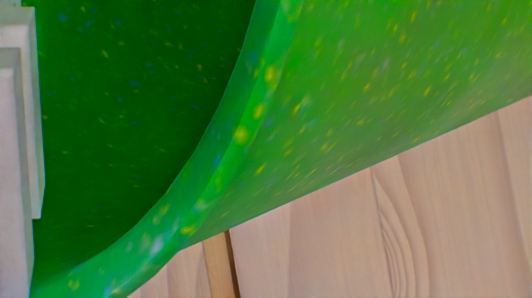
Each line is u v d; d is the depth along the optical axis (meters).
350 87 0.114
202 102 0.173
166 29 0.179
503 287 0.205
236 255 0.239
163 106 0.169
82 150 0.156
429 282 0.213
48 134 0.156
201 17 0.183
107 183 0.150
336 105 0.114
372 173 0.219
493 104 0.160
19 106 0.095
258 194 0.117
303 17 0.101
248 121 0.097
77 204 0.145
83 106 0.163
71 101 0.162
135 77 0.171
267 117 0.104
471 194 0.207
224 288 0.244
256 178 0.112
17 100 0.094
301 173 0.122
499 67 0.146
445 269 0.211
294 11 0.094
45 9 0.168
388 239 0.218
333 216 0.224
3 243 0.098
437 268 0.212
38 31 0.166
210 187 0.099
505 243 0.204
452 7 0.125
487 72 0.144
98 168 0.153
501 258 0.205
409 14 0.117
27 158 0.100
